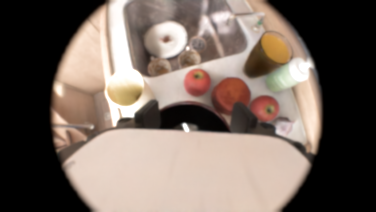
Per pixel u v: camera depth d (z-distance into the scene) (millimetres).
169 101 330
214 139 50
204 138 51
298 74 224
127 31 372
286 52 228
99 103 1259
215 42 532
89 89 1120
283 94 328
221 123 250
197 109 267
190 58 485
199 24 546
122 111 327
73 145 66
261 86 332
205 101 329
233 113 116
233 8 367
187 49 446
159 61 452
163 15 499
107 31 351
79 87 1015
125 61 346
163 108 209
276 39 231
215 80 335
